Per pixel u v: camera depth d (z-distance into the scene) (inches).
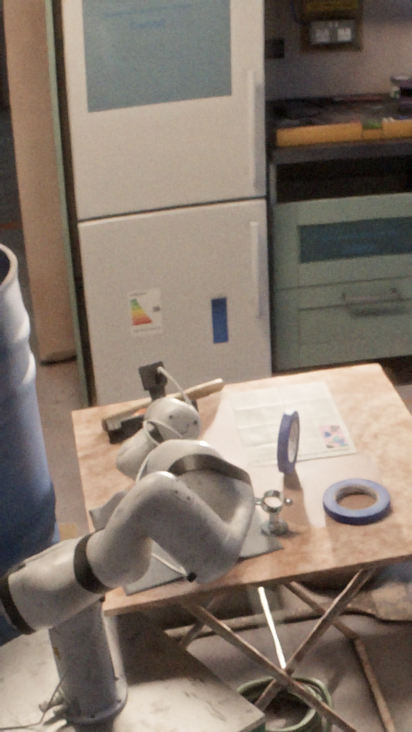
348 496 84.33
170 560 78.17
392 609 116.95
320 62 138.14
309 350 142.01
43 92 129.82
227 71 111.76
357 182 146.65
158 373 75.04
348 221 131.91
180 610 113.07
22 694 75.52
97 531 63.73
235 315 132.10
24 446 78.86
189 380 136.03
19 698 75.23
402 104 134.90
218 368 136.12
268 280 137.71
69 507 130.10
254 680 105.76
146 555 61.40
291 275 134.44
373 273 137.31
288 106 137.31
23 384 76.77
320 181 145.12
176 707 75.19
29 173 136.71
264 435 90.33
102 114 110.92
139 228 121.24
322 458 88.03
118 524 58.69
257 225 122.92
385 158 147.92
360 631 115.37
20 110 130.44
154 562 77.99
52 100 110.43
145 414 75.56
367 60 139.63
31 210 140.28
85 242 120.33
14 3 120.32
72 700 72.87
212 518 60.56
